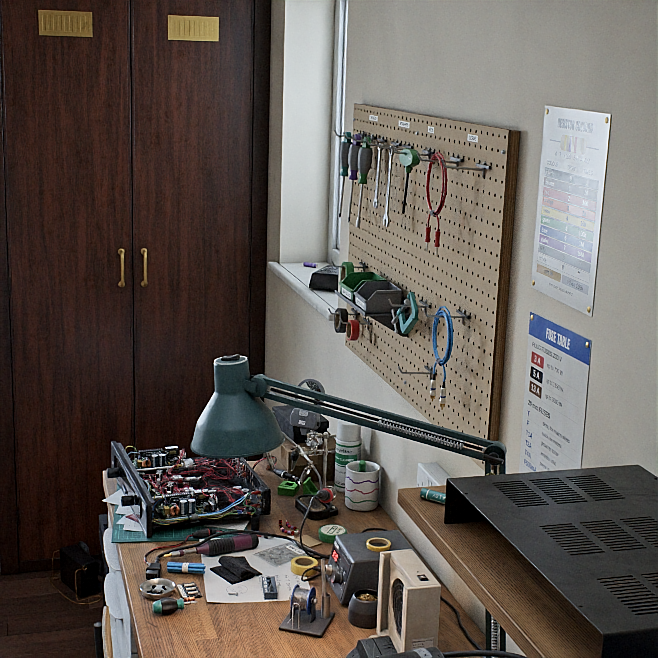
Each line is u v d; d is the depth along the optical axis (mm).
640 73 1521
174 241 3770
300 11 3500
